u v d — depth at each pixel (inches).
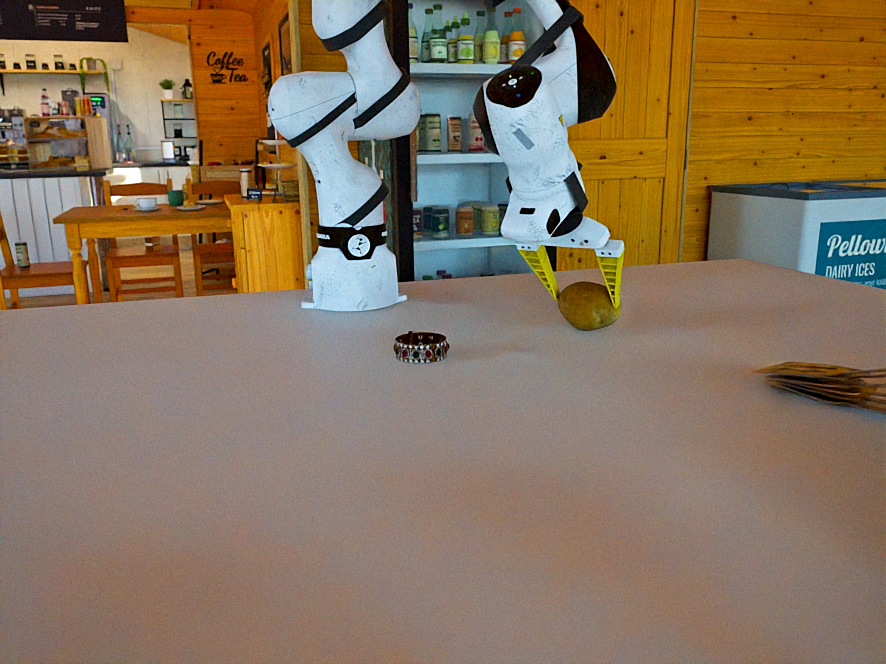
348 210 48.71
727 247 138.27
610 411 31.19
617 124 134.11
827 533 21.46
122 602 18.69
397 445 28.02
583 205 37.62
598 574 19.61
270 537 21.65
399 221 100.42
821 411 30.87
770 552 20.53
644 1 130.23
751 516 22.47
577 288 43.37
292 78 46.37
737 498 23.59
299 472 25.86
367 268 49.85
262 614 18.14
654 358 38.51
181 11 226.06
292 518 22.72
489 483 24.85
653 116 135.95
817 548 20.69
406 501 23.69
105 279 227.91
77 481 25.40
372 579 19.52
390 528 22.06
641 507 23.11
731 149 142.74
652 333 43.38
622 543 21.08
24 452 27.85
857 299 51.49
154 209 157.97
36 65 299.38
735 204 135.19
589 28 128.27
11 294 167.19
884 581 19.13
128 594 19.01
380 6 45.94
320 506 23.44
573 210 38.56
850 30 144.77
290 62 160.02
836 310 48.39
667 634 17.21
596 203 136.50
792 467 25.73
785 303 50.58
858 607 18.10
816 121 147.27
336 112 46.76
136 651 16.88
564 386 34.39
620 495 23.90
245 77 235.72
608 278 41.47
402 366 37.73
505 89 34.64
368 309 49.98
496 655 16.59
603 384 34.59
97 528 22.29
